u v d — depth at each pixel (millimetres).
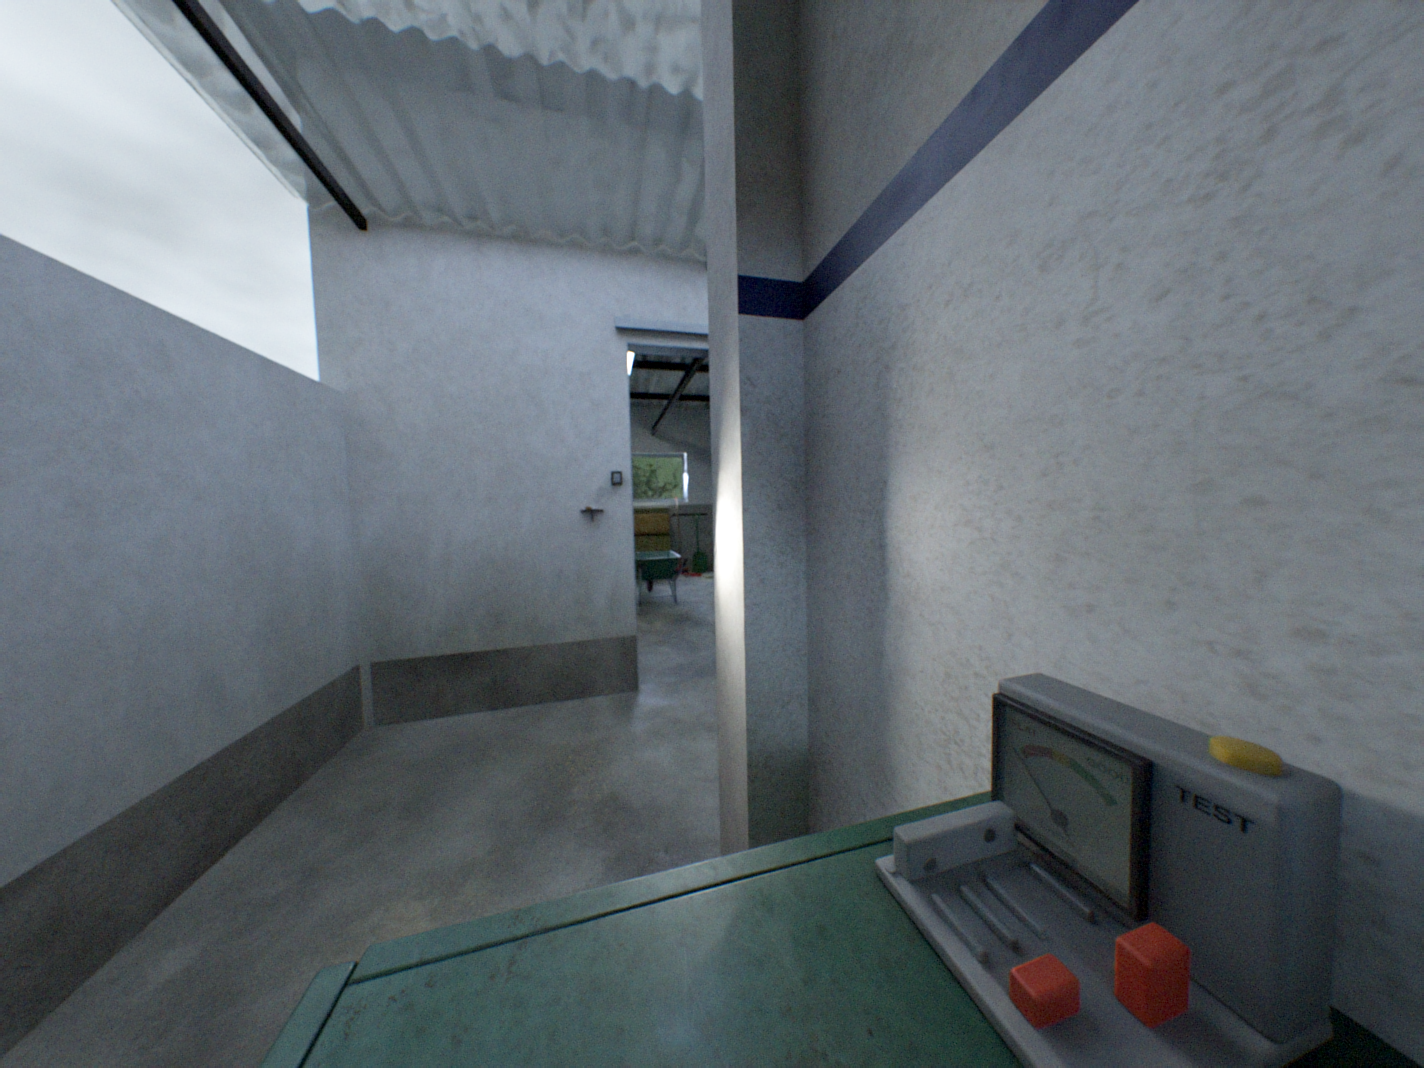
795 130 554
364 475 2186
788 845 252
